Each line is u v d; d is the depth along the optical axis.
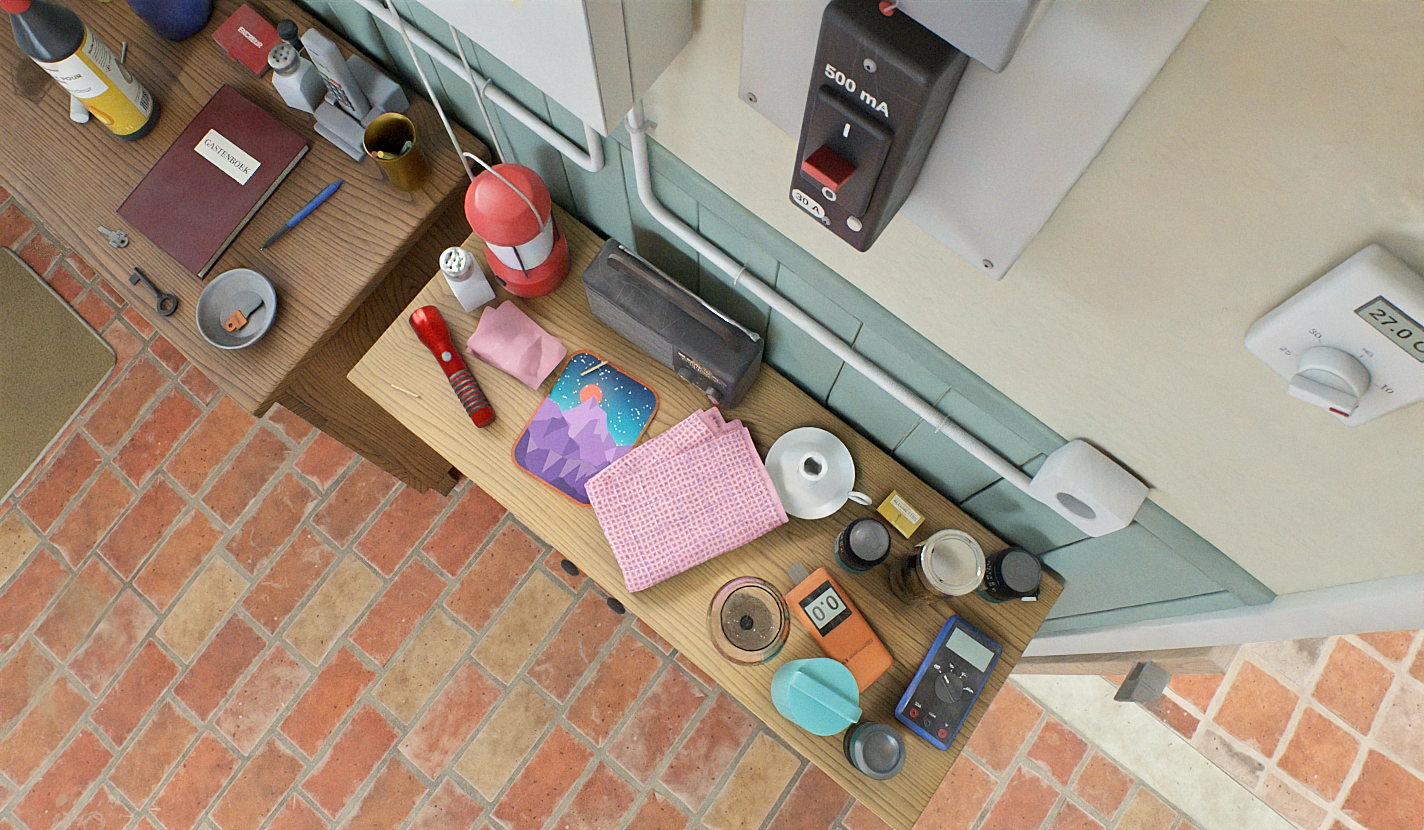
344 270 1.197
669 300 1.058
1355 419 0.522
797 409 1.181
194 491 1.951
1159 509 0.844
